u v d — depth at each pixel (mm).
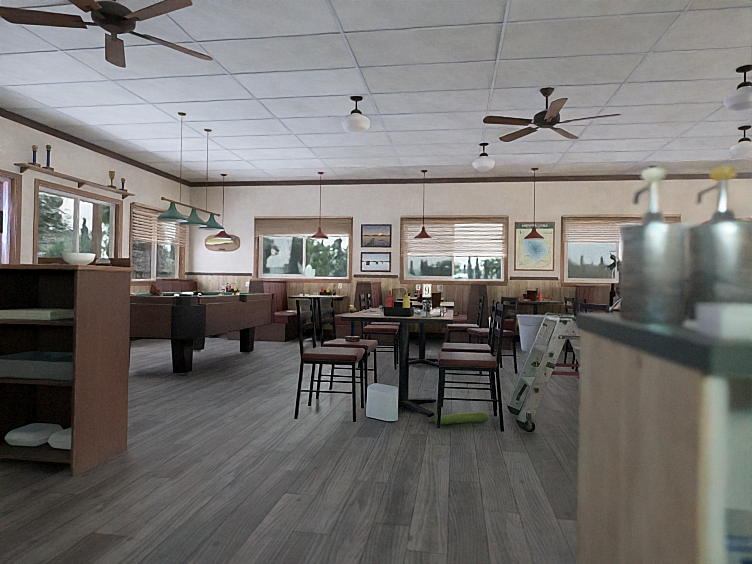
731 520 1045
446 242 8733
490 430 3297
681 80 4529
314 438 3066
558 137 6319
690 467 627
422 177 8800
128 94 5098
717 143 6465
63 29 3793
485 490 2328
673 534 672
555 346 3296
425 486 2363
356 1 3352
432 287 8816
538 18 3526
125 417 2779
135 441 2952
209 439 3013
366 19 3578
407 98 5081
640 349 794
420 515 2065
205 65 4383
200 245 9503
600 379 1016
